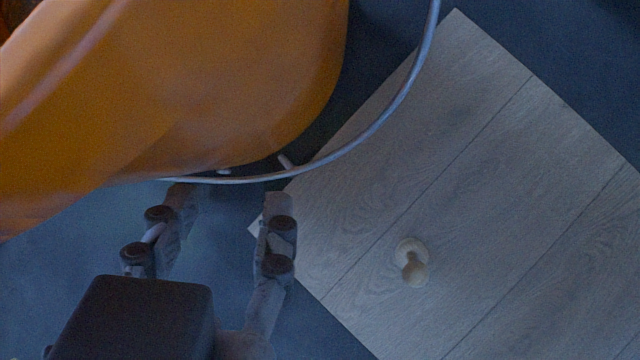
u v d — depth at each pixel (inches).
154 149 4.67
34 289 13.71
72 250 13.55
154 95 2.53
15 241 13.92
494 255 11.63
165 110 2.77
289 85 6.70
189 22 2.24
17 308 13.78
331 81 10.74
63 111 2.03
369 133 7.60
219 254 12.82
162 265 6.84
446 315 11.72
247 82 4.90
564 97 11.67
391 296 11.96
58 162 2.40
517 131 11.71
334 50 8.64
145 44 2.10
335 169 12.37
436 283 11.80
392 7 12.49
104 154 2.70
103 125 2.40
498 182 11.72
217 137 6.05
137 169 5.19
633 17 11.47
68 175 2.63
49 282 13.63
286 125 9.30
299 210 12.45
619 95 11.44
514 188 11.65
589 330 11.13
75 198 3.04
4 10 7.87
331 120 12.56
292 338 12.38
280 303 6.30
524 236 11.54
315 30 5.93
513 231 11.59
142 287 4.16
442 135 12.00
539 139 11.62
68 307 13.47
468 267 11.71
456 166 11.90
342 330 12.19
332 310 12.16
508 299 11.51
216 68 2.84
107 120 2.39
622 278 11.08
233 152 8.10
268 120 7.48
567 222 11.39
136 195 13.31
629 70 11.43
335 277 12.20
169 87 2.58
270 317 5.95
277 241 7.10
